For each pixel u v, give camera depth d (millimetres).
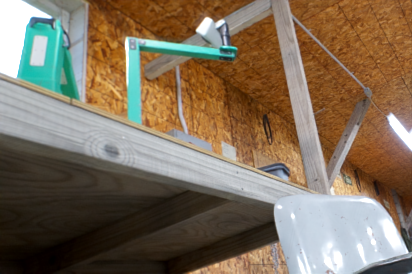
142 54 2239
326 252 922
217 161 912
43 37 1045
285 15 1880
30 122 538
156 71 2155
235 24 2002
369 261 1012
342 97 3718
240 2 2346
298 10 2527
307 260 858
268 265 2683
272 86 3253
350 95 3720
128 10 2198
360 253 1011
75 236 1167
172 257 1739
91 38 1932
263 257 2660
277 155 3406
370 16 2756
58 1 1916
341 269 918
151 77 2190
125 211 1082
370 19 2785
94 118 637
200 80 2699
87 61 1861
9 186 793
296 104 1706
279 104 3547
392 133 4864
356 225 1072
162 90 2292
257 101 3435
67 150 576
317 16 2622
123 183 914
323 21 2682
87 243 1147
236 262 2374
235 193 935
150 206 1087
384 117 4369
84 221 1073
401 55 3309
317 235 939
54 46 1045
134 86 1065
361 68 3339
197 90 2623
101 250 1116
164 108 2253
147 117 2101
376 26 2874
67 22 1954
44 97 570
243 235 1640
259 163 3039
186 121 2399
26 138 526
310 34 2746
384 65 3386
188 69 2611
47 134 555
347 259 956
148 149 724
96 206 999
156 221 1062
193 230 1426
